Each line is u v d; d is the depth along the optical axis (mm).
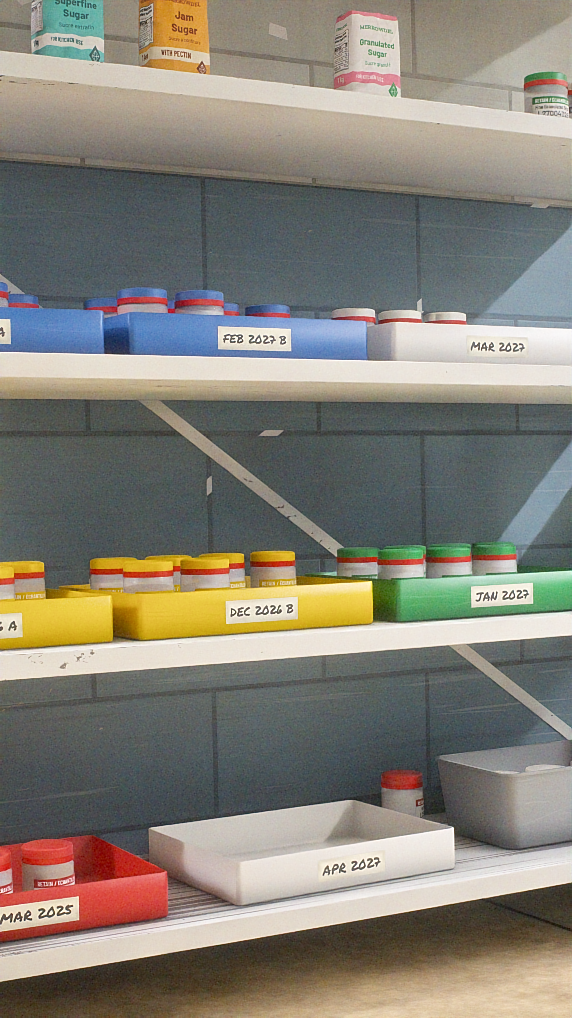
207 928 2048
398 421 2688
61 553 2396
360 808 2517
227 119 2171
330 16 2623
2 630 1973
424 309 2713
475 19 2765
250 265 2551
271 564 2343
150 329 2067
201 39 2254
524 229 2816
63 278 2397
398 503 2688
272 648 2094
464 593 2310
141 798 2460
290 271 2587
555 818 2445
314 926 2125
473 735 2763
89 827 2418
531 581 2368
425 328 2276
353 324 2220
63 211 2397
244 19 2545
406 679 2696
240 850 2433
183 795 2494
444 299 2733
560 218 2855
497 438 2787
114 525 2438
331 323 2202
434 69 2723
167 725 2481
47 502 2385
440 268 2729
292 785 2589
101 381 2026
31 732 2373
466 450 2755
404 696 2694
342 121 2198
